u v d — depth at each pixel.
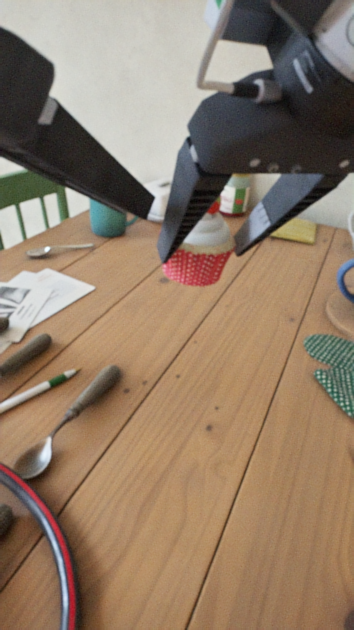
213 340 0.641
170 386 0.550
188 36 1.043
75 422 0.487
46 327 0.632
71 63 1.194
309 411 0.533
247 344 0.640
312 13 0.176
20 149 0.211
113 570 0.358
